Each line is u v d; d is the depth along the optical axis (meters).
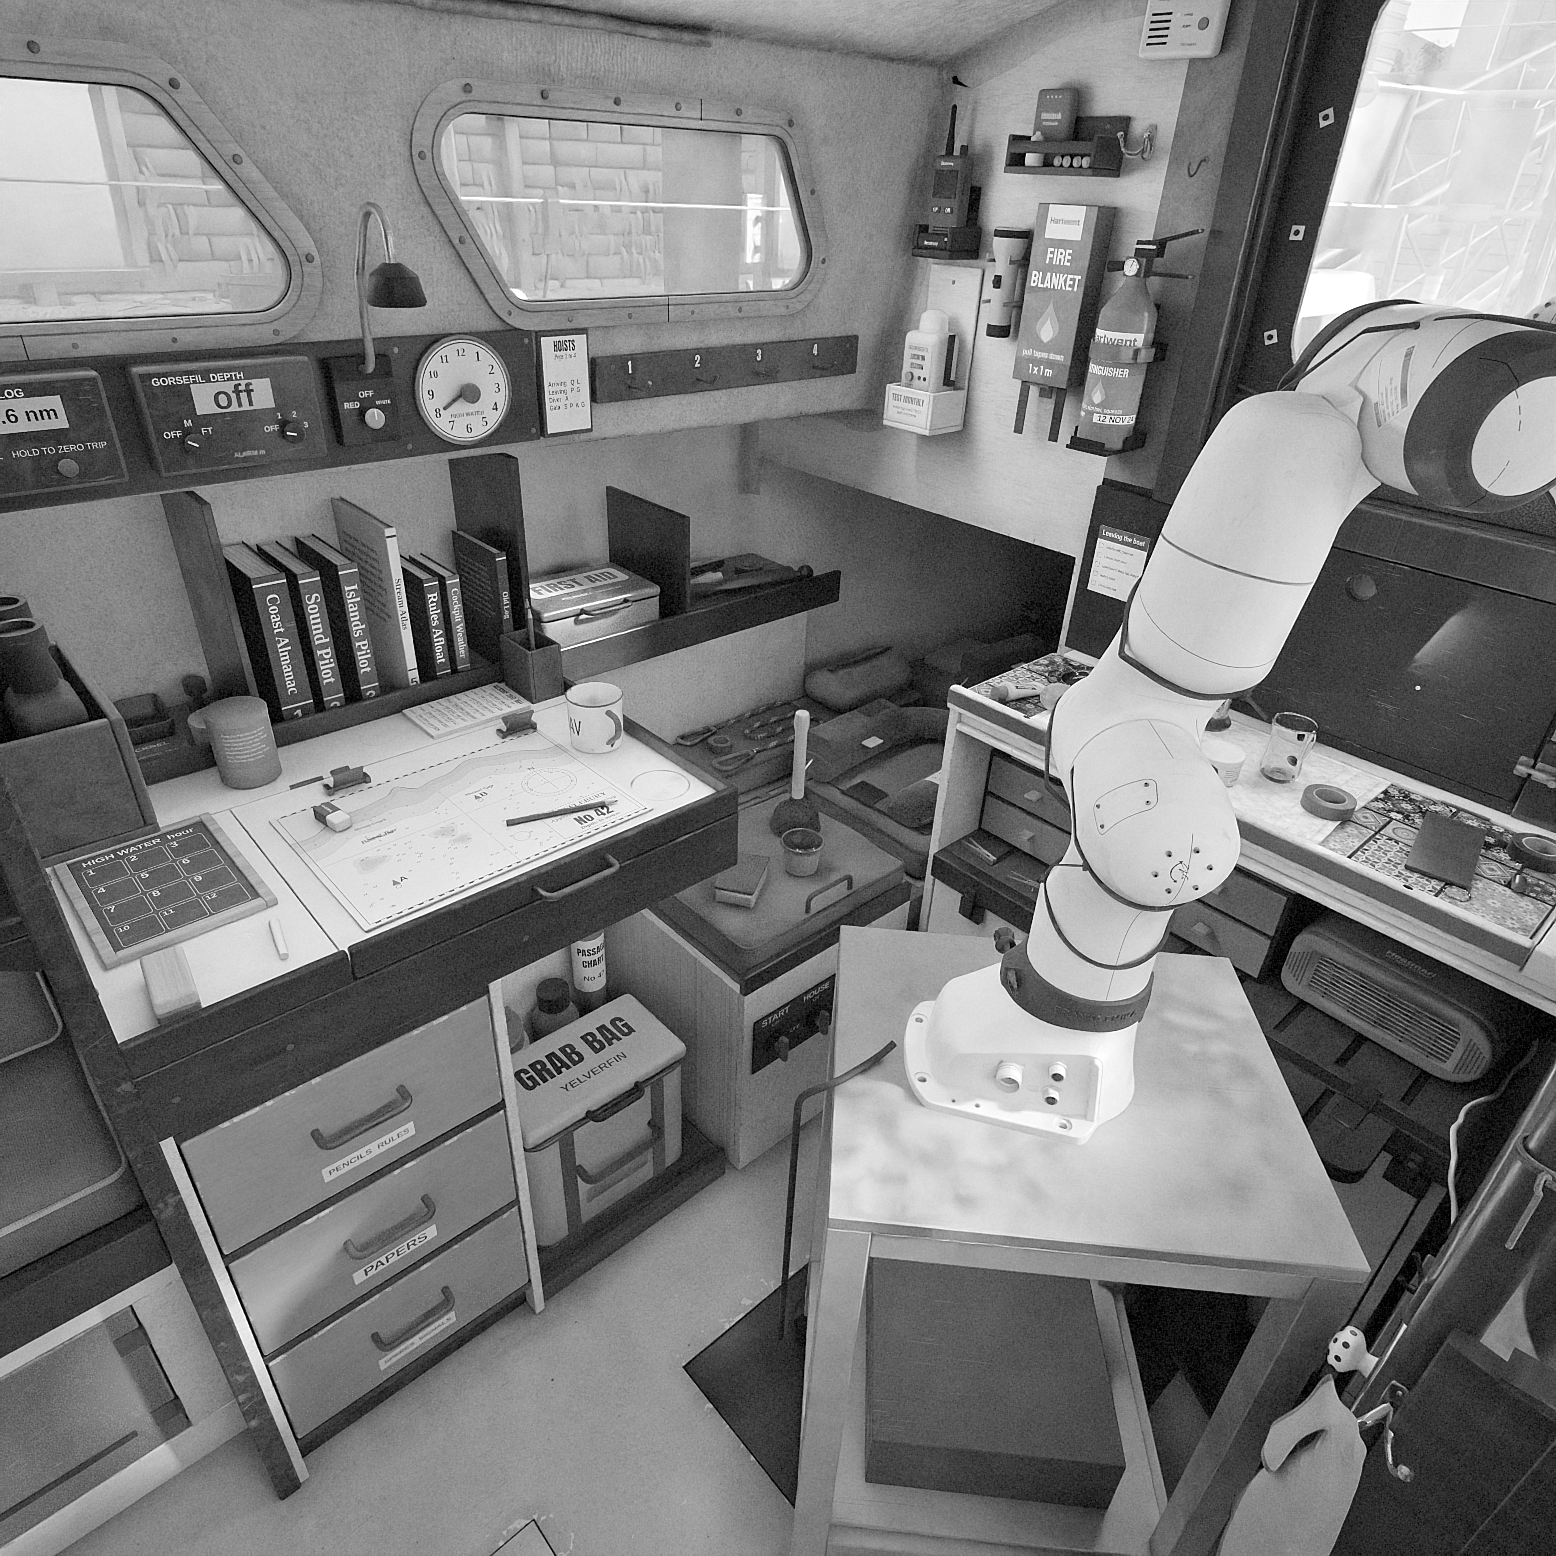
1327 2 1.249
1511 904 1.177
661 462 2.154
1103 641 1.720
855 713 2.084
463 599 1.742
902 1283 1.303
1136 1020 0.902
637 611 1.870
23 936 0.978
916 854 1.853
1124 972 0.861
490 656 1.734
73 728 0.816
